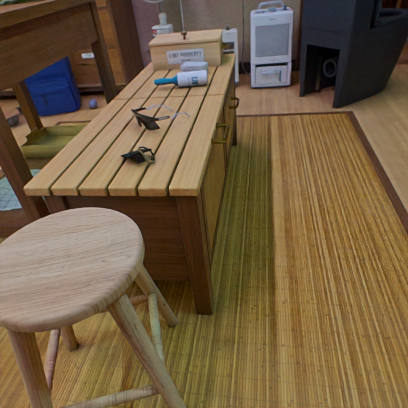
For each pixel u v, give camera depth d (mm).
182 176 699
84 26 1188
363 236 1121
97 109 2385
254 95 2317
